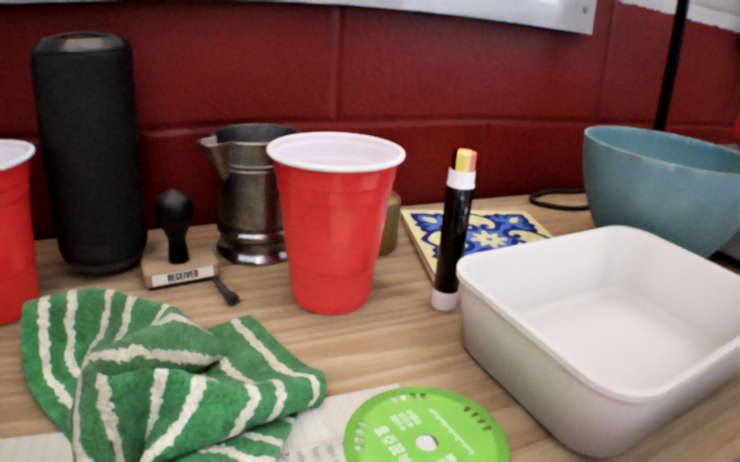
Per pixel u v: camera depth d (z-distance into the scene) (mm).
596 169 423
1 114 372
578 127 647
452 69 538
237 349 297
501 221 521
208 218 489
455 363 305
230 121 463
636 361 303
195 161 463
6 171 263
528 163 633
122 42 325
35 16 357
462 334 336
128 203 359
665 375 288
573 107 631
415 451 233
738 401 267
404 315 355
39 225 419
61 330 263
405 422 252
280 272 403
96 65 305
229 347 298
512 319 252
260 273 399
